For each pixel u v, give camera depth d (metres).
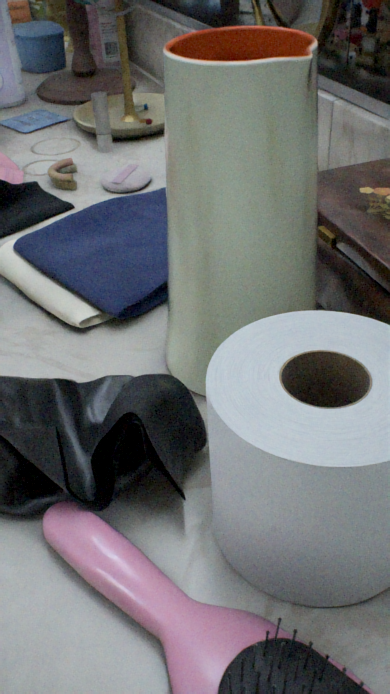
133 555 0.327
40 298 0.534
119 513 0.370
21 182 0.723
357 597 0.315
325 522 0.280
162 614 0.300
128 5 1.105
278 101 0.337
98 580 0.320
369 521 0.281
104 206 0.622
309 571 0.302
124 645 0.308
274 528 0.293
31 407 0.384
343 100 0.627
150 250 0.570
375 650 0.301
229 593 0.327
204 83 0.333
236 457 0.285
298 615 0.316
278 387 0.299
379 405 0.286
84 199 0.714
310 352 0.319
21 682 0.296
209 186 0.362
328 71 0.642
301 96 0.341
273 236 0.376
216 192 0.362
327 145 0.657
